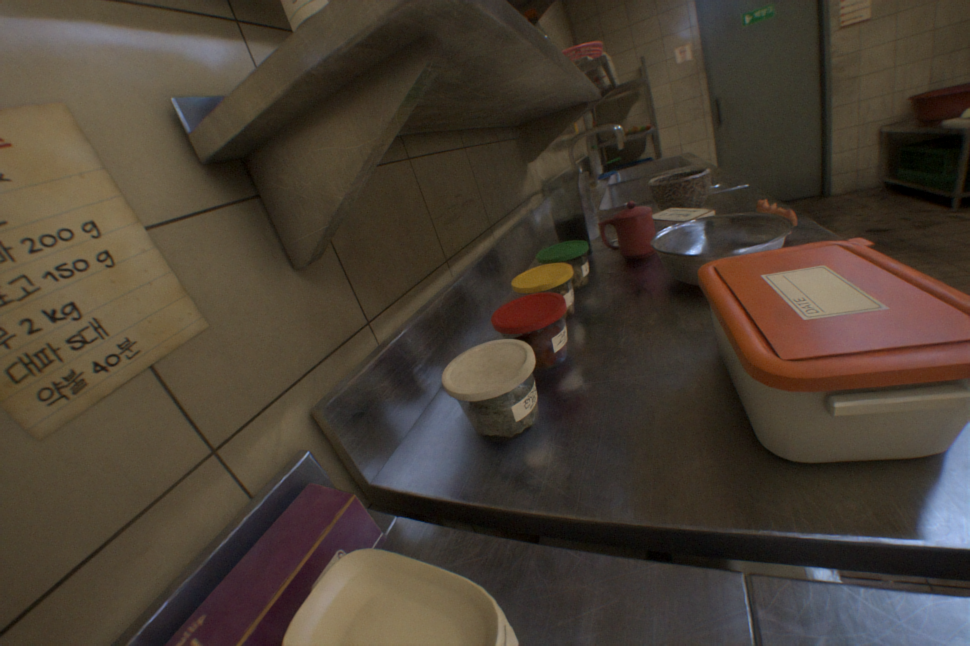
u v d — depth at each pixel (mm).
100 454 227
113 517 228
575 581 247
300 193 334
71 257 223
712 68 2890
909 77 2292
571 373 492
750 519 238
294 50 214
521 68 402
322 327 427
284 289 386
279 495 327
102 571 216
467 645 192
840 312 242
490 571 277
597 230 1043
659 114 3190
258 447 338
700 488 276
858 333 217
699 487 277
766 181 3137
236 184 344
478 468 391
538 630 225
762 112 2891
